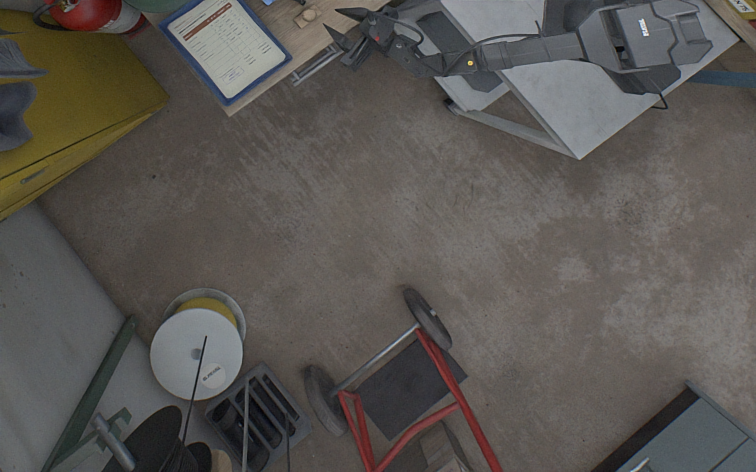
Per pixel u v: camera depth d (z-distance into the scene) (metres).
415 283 1.590
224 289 1.584
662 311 1.585
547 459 1.523
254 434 1.488
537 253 1.606
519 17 0.971
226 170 1.634
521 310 1.582
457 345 1.566
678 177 1.642
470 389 1.549
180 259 1.595
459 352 1.563
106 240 1.601
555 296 1.588
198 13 0.939
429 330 1.391
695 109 1.674
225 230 1.608
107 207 1.615
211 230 1.608
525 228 1.616
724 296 1.592
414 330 1.471
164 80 1.674
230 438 1.456
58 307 1.367
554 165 1.645
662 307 1.586
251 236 1.606
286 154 1.643
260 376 1.546
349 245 1.605
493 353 1.563
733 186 1.640
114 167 1.633
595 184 1.637
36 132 0.805
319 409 1.368
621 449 1.518
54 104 0.928
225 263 1.594
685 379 1.557
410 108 1.667
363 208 1.621
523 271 1.598
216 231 1.608
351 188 1.628
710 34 0.969
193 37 0.933
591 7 0.892
